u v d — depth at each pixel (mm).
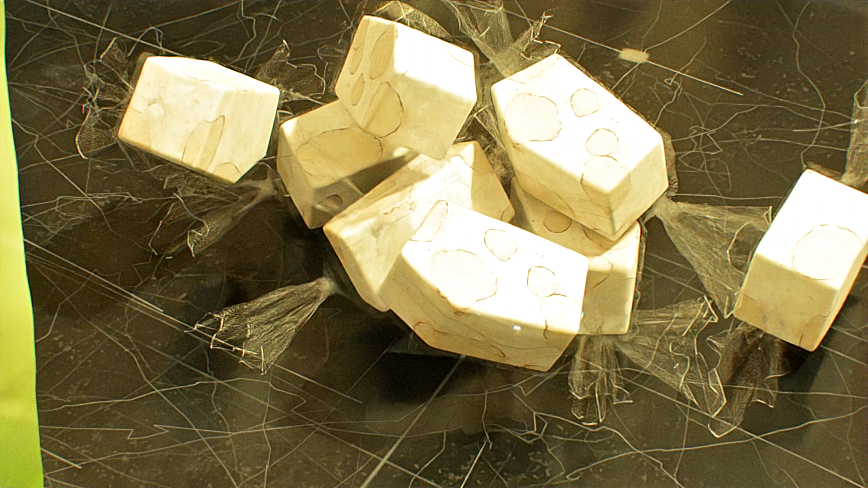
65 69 463
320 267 410
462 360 389
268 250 414
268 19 480
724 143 443
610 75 463
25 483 255
